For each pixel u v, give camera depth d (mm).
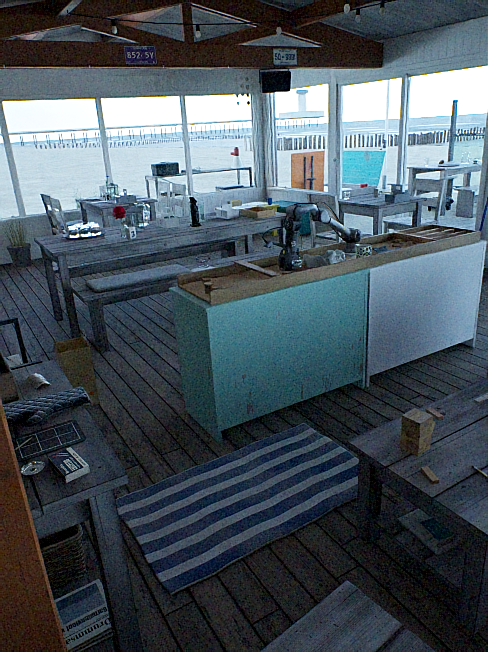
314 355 2895
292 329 2757
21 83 6538
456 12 4940
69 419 1510
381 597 1788
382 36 5861
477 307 3553
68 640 1501
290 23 5322
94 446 1371
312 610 1234
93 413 3094
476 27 4992
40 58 4274
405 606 1749
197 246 5244
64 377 1778
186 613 1773
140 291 4135
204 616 1762
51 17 4232
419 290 3195
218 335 2524
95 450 1353
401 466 1755
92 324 4159
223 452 2644
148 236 4232
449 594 1784
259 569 1932
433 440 1886
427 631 1660
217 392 2618
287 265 2797
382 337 3144
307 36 5464
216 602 1808
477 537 1526
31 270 6602
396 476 1722
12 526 929
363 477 1935
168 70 7421
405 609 1740
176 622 1743
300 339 2807
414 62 5685
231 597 1836
